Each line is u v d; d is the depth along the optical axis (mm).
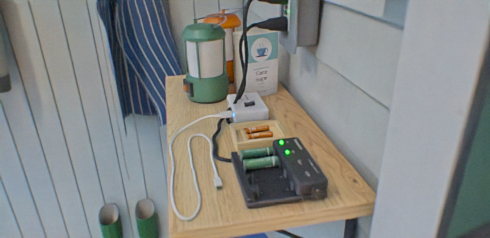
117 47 1166
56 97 1289
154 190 1530
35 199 1438
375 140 503
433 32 319
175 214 468
